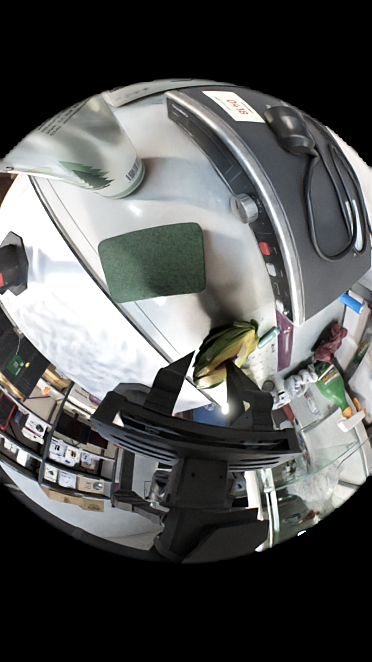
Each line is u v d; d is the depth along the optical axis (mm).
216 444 81
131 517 689
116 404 74
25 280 239
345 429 117
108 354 401
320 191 51
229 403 124
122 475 251
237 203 87
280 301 145
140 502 160
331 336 202
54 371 1286
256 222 100
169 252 112
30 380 850
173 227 101
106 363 424
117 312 324
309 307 118
